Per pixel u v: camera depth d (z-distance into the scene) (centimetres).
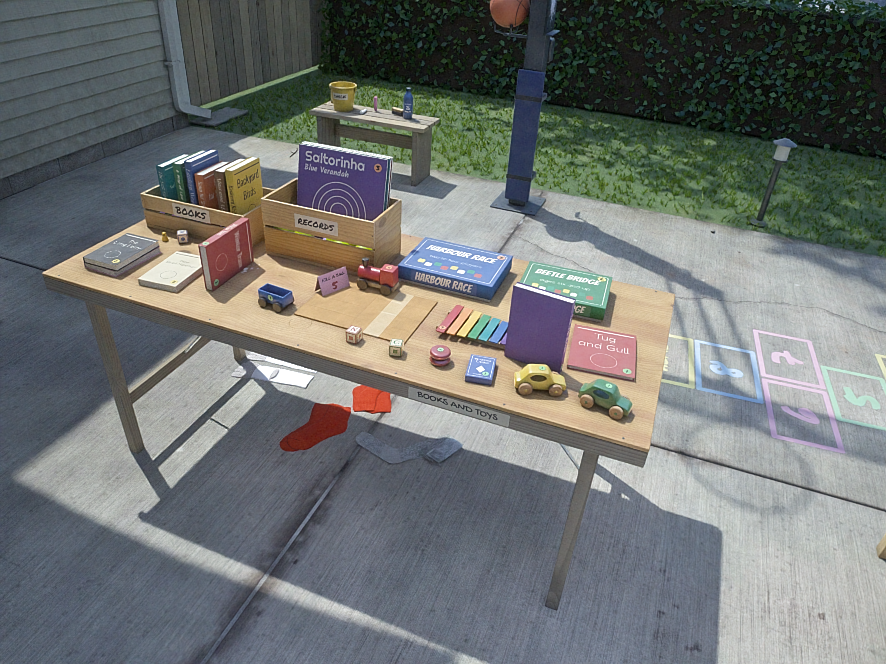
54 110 431.4
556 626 183.8
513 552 204.6
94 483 218.6
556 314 153.4
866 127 580.7
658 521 217.8
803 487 234.6
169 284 184.8
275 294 183.0
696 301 344.9
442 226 407.6
